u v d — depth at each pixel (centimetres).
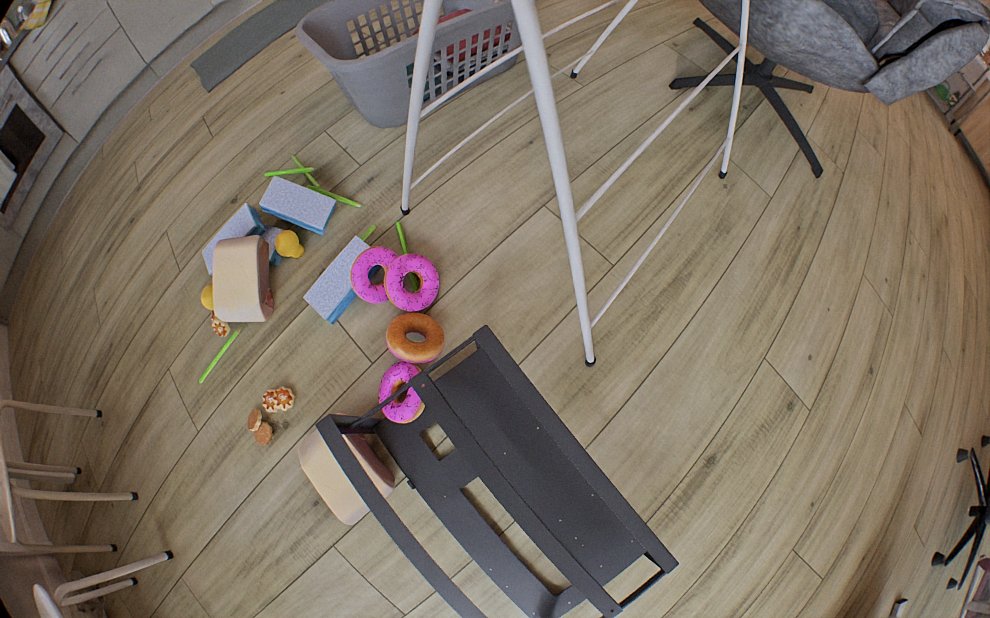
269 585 52.5
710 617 55.6
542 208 79.2
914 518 60.0
